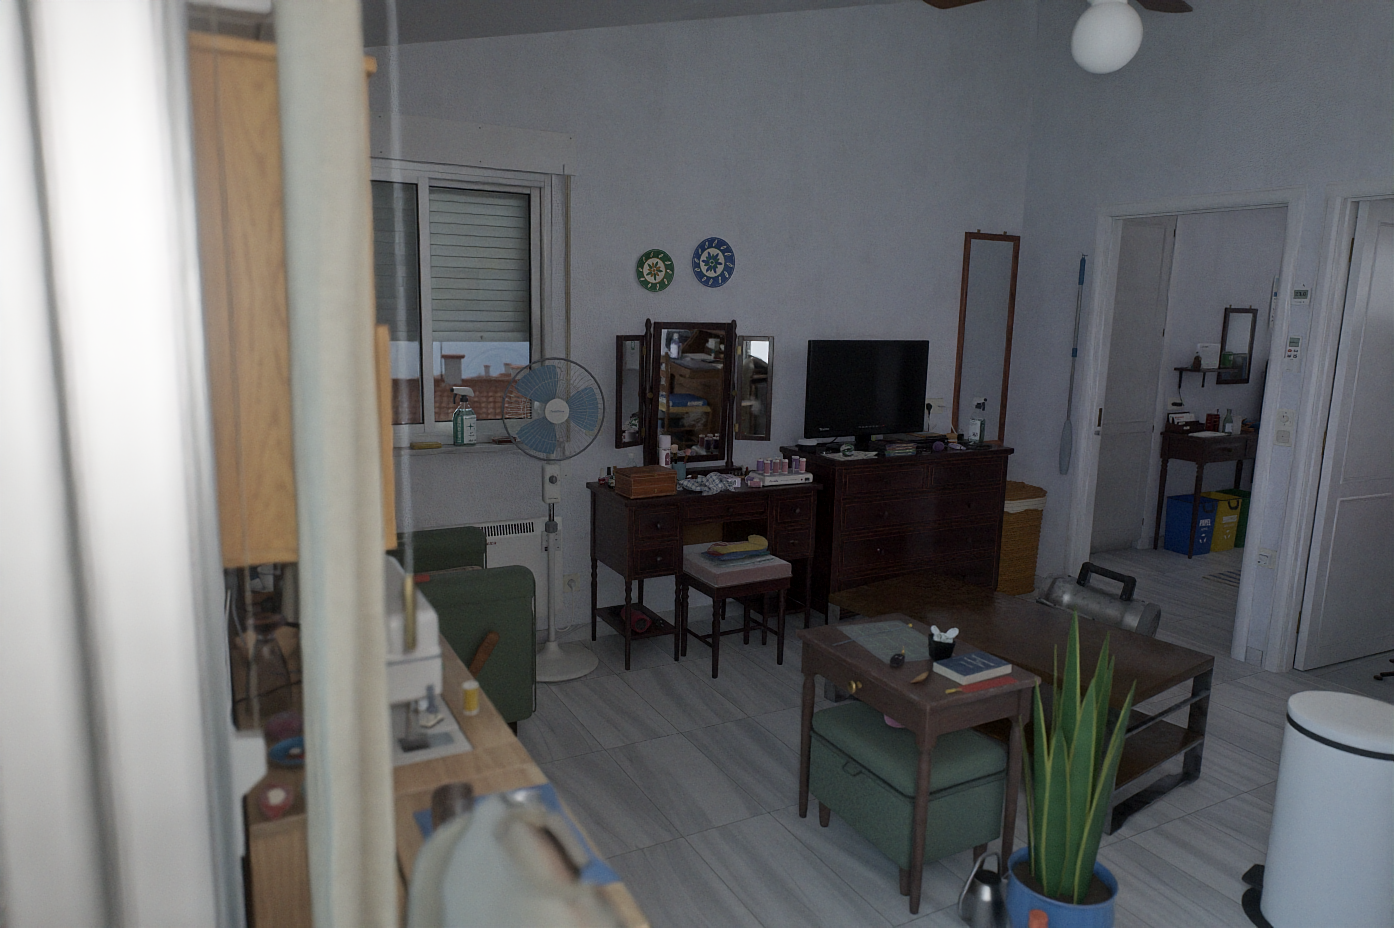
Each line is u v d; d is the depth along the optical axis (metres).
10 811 0.332
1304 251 3.907
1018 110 5.070
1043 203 5.082
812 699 2.778
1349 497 4.053
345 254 1.053
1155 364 5.972
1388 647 4.395
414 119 3.575
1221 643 4.460
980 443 4.917
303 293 1.092
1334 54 3.760
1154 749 3.007
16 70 0.308
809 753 2.810
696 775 3.089
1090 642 3.173
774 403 4.613
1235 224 6.140
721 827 2.786
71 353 1.097
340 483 1.083
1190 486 6.368
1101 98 4.723
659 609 4.486
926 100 4.760
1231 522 6.199
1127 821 2.875
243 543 1.359
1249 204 4.095
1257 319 6.427
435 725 1.744
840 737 2.636
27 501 0.320
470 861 0.851
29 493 0.320
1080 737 2.057
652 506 3.873
